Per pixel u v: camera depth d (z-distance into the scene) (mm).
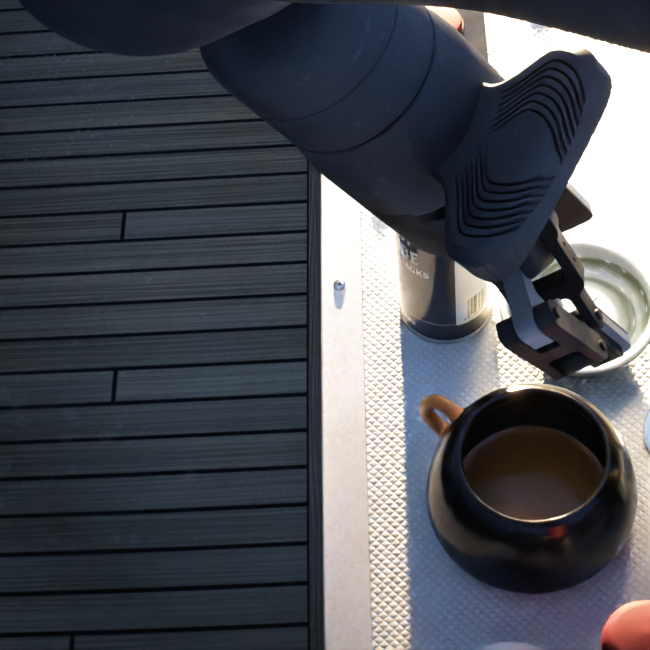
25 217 2036
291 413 1843
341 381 905
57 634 1662
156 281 1968
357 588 821
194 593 1694
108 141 2119
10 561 1718
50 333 1918
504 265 534
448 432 821
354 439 880
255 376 1876
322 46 496
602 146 1016
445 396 897
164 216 2035
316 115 516
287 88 502
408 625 806
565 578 795
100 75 2199
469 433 848
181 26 431
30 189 2066
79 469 1795
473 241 529
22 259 1992
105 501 1768
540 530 775
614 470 796
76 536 1739
